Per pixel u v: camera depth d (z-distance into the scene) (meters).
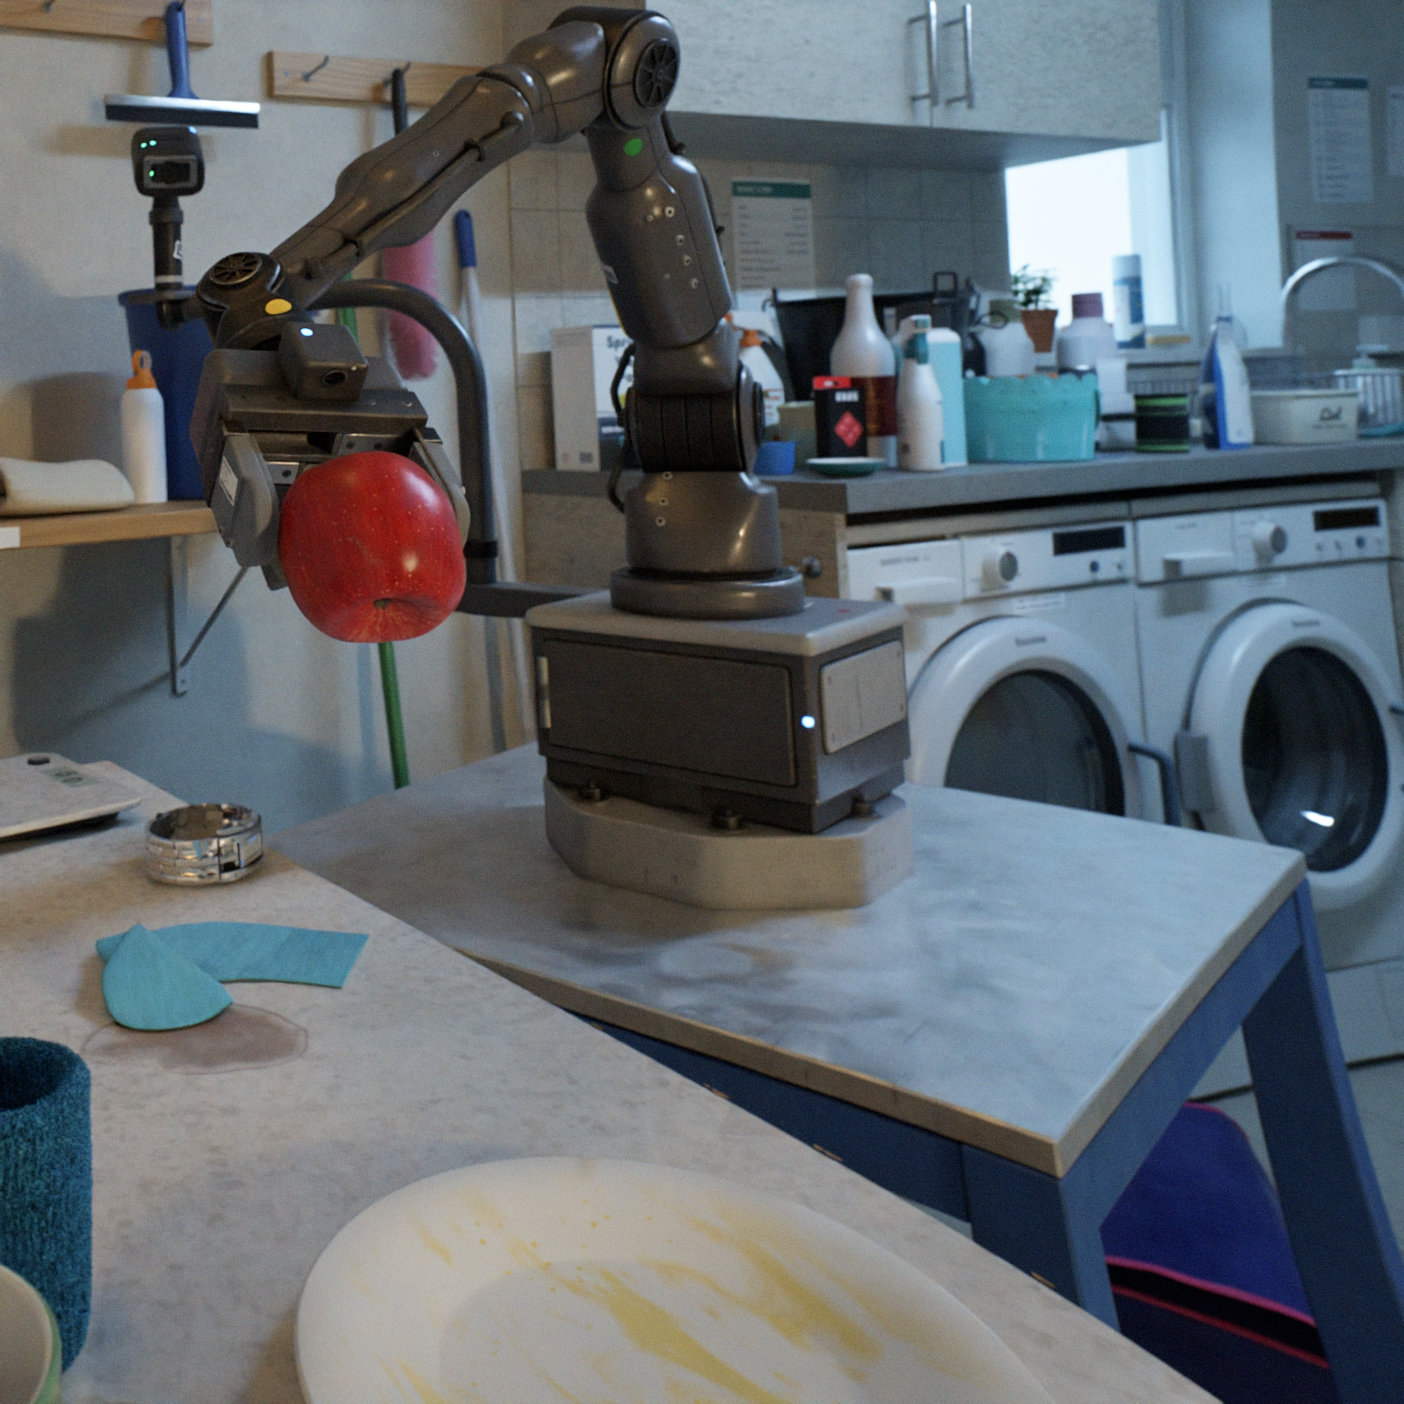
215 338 0.736
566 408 2.312
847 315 2.105
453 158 0.773
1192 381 2.886
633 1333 0.438
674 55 0.848
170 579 2.074
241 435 0.605
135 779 1.104
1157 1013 0.771
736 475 1.006
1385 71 3.509
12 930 0.800
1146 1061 0.745
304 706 2.165
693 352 0.972
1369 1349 1.005
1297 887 1.005
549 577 2.310
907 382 1.991
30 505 1.565
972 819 1.094
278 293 0.717
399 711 2.111
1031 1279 0.480
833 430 2.000
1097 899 0.928
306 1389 0.400
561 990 0.819
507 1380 0.419
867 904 0.924
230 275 0.723
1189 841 1.040
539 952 0.859
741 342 2.325
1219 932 0.879
